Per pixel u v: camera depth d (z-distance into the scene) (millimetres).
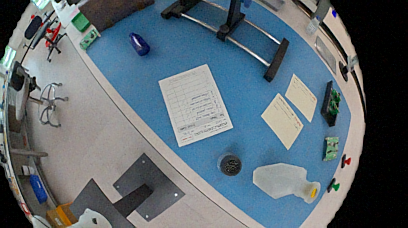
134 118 316
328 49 269
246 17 325
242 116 284
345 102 227
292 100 271
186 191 1025
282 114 270
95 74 356
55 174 1217
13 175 423
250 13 327
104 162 1152
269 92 283
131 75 334
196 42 327
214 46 319
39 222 132
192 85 306
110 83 340
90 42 368
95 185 477
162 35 344
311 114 255
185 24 342
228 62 308
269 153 261
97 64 360
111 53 358
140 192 903
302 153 245
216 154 278
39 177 1037
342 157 197
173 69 322
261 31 294
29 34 912
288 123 264
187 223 966
